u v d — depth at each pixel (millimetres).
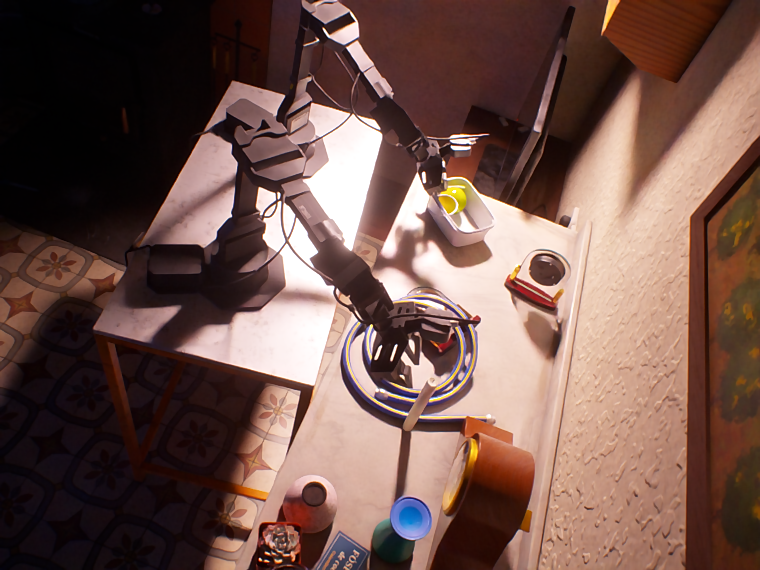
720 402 730
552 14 2156
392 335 1022
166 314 1339
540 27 2201
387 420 1262
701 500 678
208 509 1973
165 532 1909
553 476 1200
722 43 1225
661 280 1059
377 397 1278
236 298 1388
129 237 2524
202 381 2225
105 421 2071
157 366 2224
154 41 2144
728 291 812
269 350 1337
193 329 1330
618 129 1804
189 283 1375
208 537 1925
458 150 1433
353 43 1374
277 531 1010
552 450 1229
